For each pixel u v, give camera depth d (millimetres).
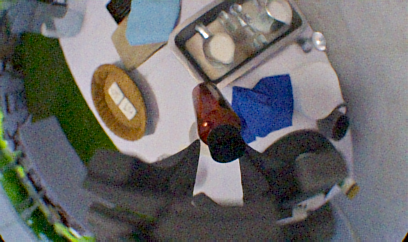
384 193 198
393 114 156
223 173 437
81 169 1510
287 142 380
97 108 380
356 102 355
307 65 262
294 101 312
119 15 325
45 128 1215
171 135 420
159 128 419
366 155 366
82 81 411
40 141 1053
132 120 418
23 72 1413
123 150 462
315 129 364
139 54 357
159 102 397
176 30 280
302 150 381
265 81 344
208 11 264
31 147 866
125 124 426
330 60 403
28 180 876
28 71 1380
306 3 316
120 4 313
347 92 393
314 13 320
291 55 320
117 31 332
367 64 215
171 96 389
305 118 360
